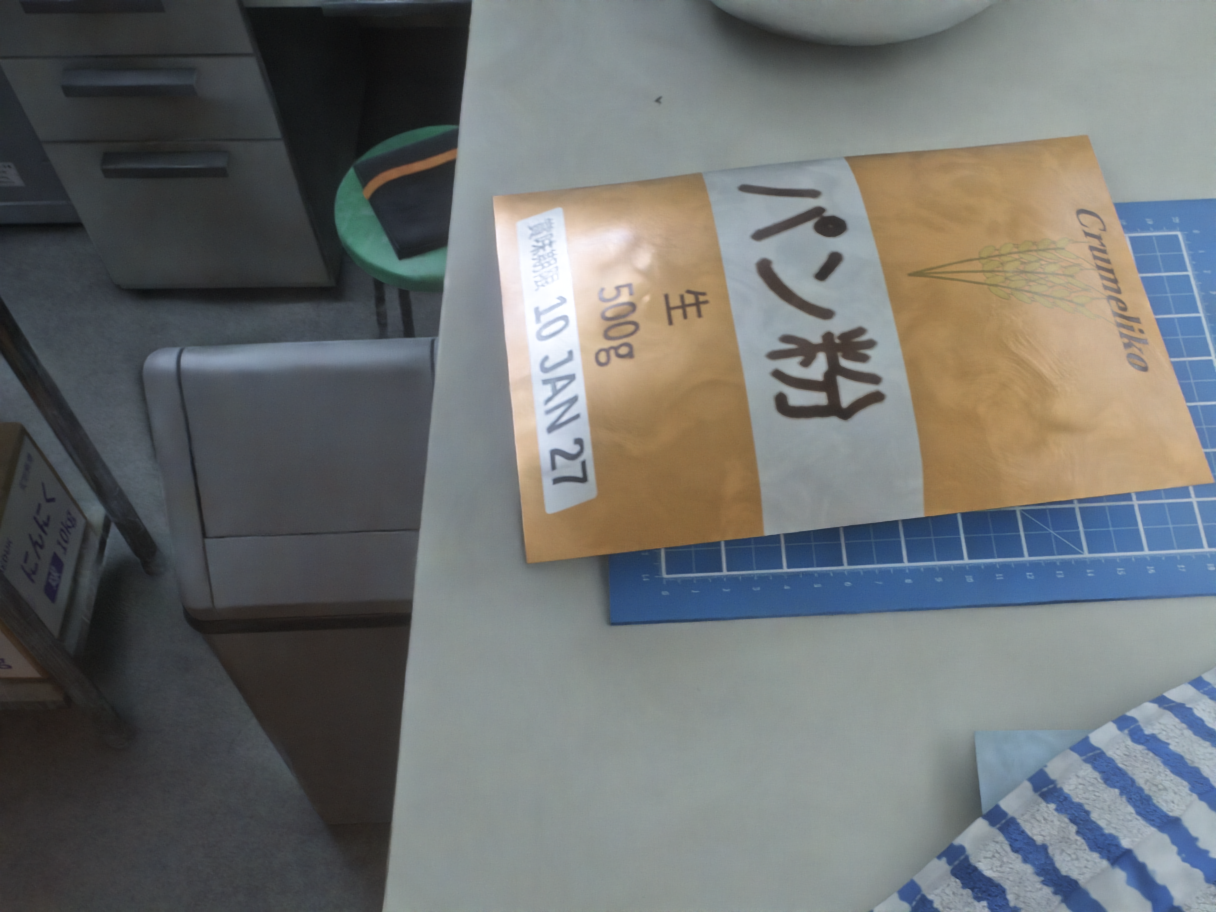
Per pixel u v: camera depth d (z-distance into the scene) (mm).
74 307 2638
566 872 547
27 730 2239
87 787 2194
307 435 1519
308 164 2438
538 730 574
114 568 2376
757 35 763
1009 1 774
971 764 566
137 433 2504
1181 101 737
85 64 2168
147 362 1501
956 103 738
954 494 578
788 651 590
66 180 2368
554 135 729
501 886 544
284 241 2493
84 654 2301
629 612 596
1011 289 603
